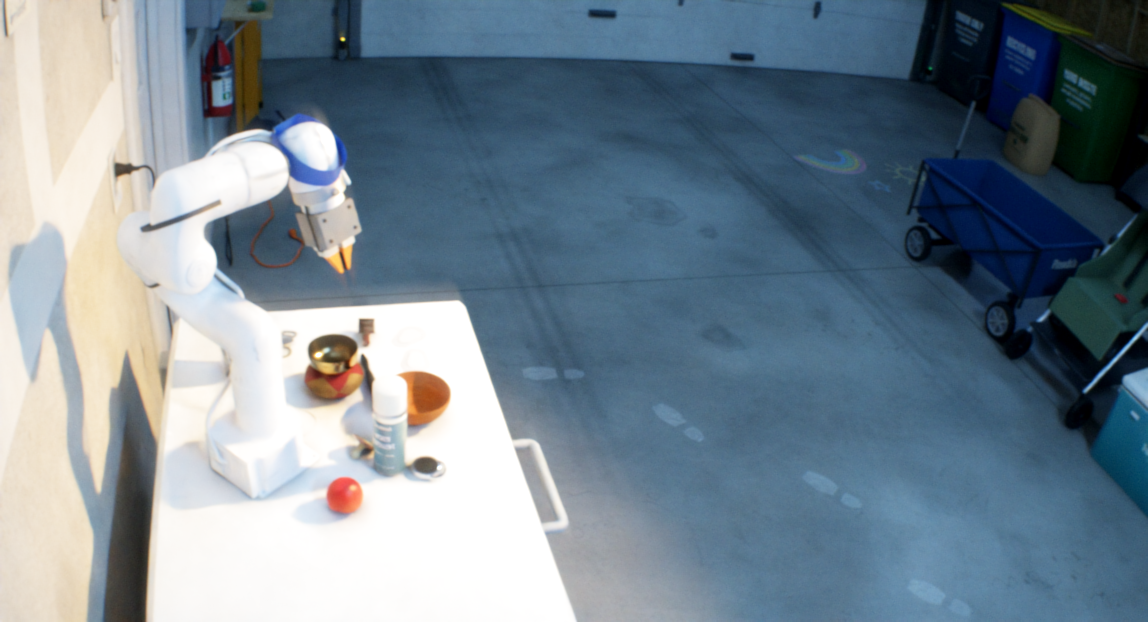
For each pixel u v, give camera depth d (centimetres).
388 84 549.5
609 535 246.8
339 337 153.9
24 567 88.5
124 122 173.3
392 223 390.5
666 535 249.0
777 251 409.9
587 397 300.3
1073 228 364.2
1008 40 622.5
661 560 240.5
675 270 382.6
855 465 283.4
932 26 703.6
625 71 626.8
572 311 345.4
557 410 292.6
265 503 128.9
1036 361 352.6
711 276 381.8
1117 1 587.4
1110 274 331.9
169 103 260.7
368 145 462.4
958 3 672.8
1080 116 559.1
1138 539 256.6
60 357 118.1
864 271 403.7
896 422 305.8
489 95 549.3
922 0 689.1
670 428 290.9
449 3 589.4
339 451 141.1
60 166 121.0
